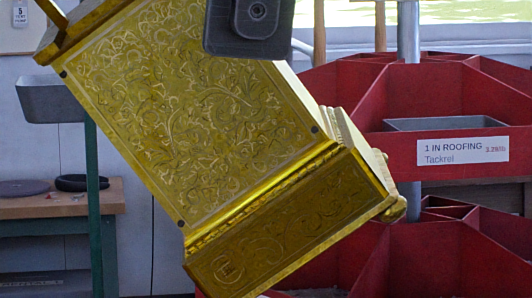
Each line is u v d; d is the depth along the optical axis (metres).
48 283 3.867
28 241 4.081
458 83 2.202
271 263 0.482
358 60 2.292
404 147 1.965
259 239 0.479
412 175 1.974
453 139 1.973
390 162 1.966
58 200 3.706
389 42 4.171
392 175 1.970
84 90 0.466
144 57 0.463
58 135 4.043
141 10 0.458
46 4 0.469
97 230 2.268
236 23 0.446
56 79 2.526
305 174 0.475
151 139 0.473
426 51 2.411
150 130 0.472
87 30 0.457
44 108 2.339
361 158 0.473
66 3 3.984
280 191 0.477
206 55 0.464
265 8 0.448
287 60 3.693
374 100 2.114
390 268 2.236
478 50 4.127
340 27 4.142
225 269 0.482
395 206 0.474
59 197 3.758
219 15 0.451
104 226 3.710
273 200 0.477
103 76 0.465
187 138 0.473
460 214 2.360
